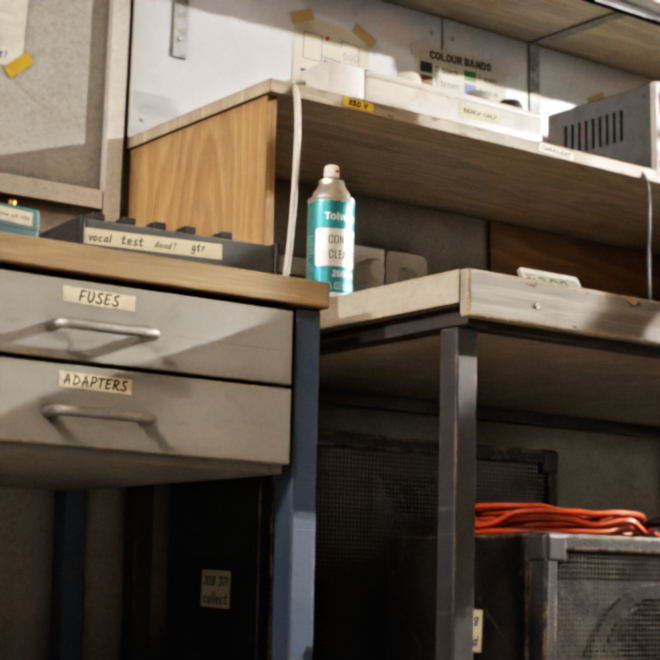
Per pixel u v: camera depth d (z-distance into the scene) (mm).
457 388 1837
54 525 2333
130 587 2357
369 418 2689
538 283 1877
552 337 1933
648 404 2697
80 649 2300
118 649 2380
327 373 2413
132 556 2361
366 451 2341
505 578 1992
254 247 1955
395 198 2739
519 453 2461
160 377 1786
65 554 2304
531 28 2909
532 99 2965
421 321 1899
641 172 2570
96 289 1752
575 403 2703
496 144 2403
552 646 1933
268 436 1858
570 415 2872
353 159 2504
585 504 2947
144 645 2350
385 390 2589
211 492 2335
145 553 2369
